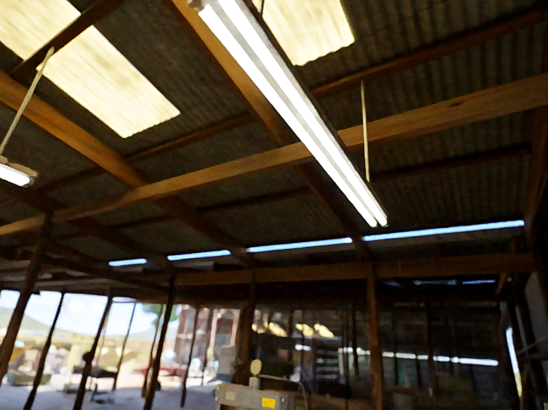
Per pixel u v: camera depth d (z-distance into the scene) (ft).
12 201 15.354
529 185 8.822
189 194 12.760
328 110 8.008
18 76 8.291
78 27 6.816
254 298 15.729
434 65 6.598
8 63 8.240
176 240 17.297
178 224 15.358
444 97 7.226
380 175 9.756
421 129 6.295
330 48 6.653
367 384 40.364
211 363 71.587
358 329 77.929
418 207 11.171
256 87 7.324
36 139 11.013
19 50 7.827
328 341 91.091
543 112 6.466
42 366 23.101
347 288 28.607
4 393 32.511
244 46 2.861
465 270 11.506
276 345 22.270
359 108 7.808
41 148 11.387
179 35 6.901
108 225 16.776
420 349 73.223
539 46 5.990
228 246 14.888
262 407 7.373
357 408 14.065
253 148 9.771
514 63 6.357
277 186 11.333
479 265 11.342
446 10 5.697
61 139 9.177
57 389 37.355
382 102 7.565
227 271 17.282
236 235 15.485
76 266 14.656
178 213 12.557
